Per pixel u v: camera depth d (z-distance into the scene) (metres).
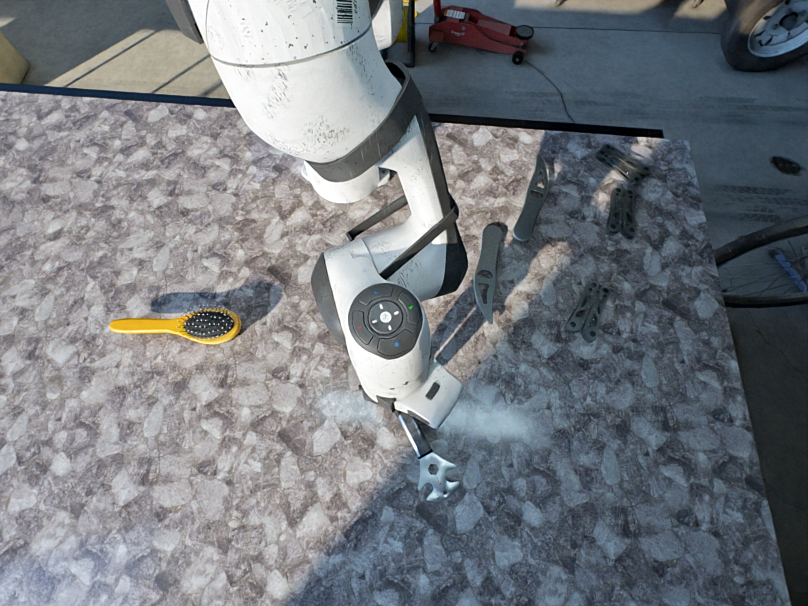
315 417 0.664
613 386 0.683
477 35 2.153
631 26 2.329
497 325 0.725
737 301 1.491
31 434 0.653
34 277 0.762
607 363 0.699
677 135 2.012
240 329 0.717
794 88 2.137
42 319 0.730
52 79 2.162
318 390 0.681
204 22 0.233
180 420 0.662
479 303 0.726
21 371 0.693
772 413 1.494
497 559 0.587
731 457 0.640
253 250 0.785
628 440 0.650
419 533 0.600
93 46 2.262
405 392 0.457
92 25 2.331
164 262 0.774
